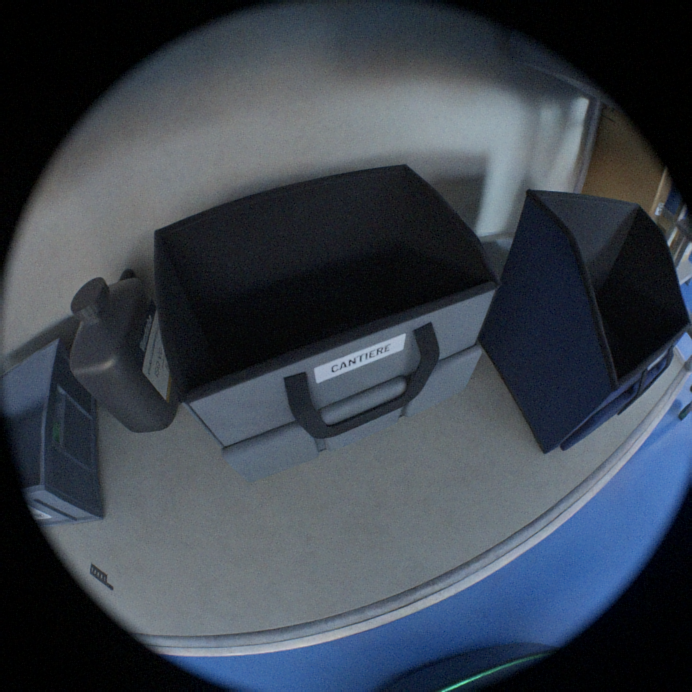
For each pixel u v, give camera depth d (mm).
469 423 517
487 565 374
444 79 465
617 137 573
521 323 472
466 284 411
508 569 484
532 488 440
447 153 620
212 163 472
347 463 481
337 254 503
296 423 375
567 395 397
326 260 503
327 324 615
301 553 396
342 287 562
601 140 644
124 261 527
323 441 462
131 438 488
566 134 631
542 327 425
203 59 303
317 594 357
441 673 297
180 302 376
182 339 330
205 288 437
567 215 410
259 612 333
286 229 429
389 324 321
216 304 467
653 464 563
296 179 566
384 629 428
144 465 460
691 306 980
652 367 407
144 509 412
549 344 418
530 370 475
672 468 538
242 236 406
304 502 443
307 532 415
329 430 387
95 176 366
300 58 368
